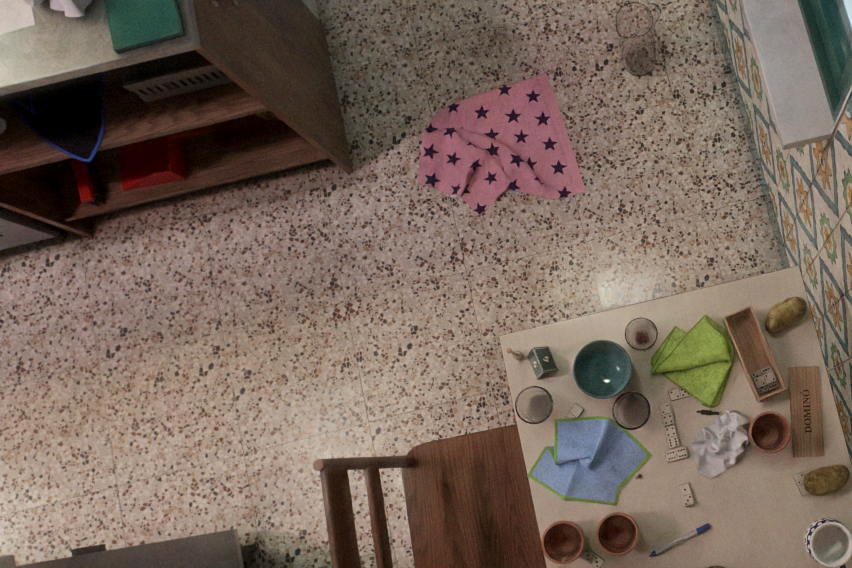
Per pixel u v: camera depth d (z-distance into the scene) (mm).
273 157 2453
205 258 2530
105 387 2470
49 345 2490
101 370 2478
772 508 1690
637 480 1699
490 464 1990
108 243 2538
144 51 1714
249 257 2531
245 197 2560
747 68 2279
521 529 1967
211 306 2508
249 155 2454
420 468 1989
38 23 1724
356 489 2424
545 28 2644
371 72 2622
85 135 2080
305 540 2402
